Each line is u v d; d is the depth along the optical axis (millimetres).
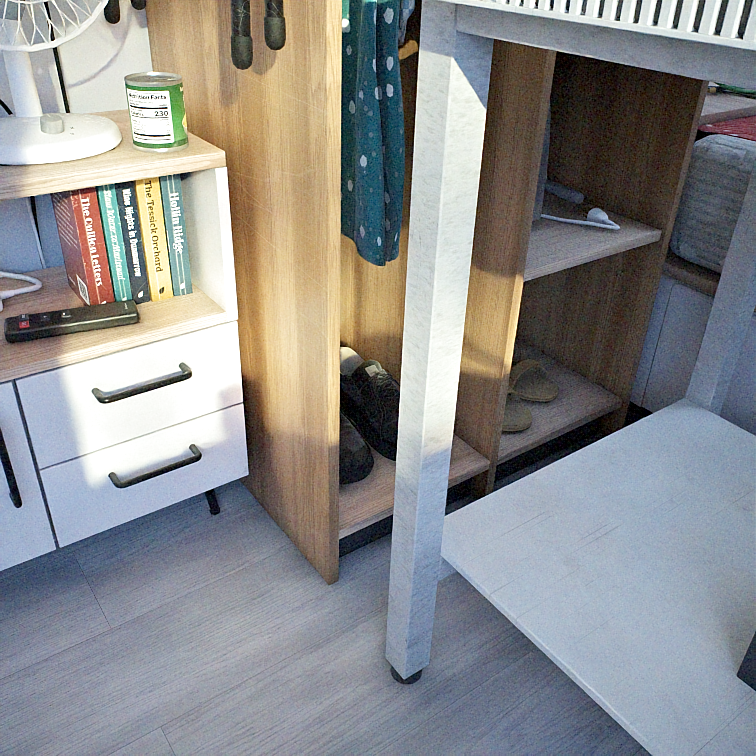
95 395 962
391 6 791
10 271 1147
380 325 1423
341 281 1495
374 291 1406
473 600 1131
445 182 638
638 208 1289
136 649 1036
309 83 790
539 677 1019
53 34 1012
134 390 973
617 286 1374
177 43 1032
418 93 629
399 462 831
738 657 776
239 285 1097
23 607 1091
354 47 870
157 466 1091
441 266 680
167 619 1082
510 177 1037
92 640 1046
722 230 1245
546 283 1518
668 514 961
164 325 1001
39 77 1052
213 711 960
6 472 918
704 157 1241
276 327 1033
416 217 680
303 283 930
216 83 969
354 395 1312
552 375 1506
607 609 825
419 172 658
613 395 1450
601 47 474
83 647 1036
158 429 1063
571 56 1312
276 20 733
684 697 733
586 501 978
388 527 1237
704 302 1289
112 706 961
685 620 815
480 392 1230
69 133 882
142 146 915
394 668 1001
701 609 829
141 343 985
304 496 1124
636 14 408
